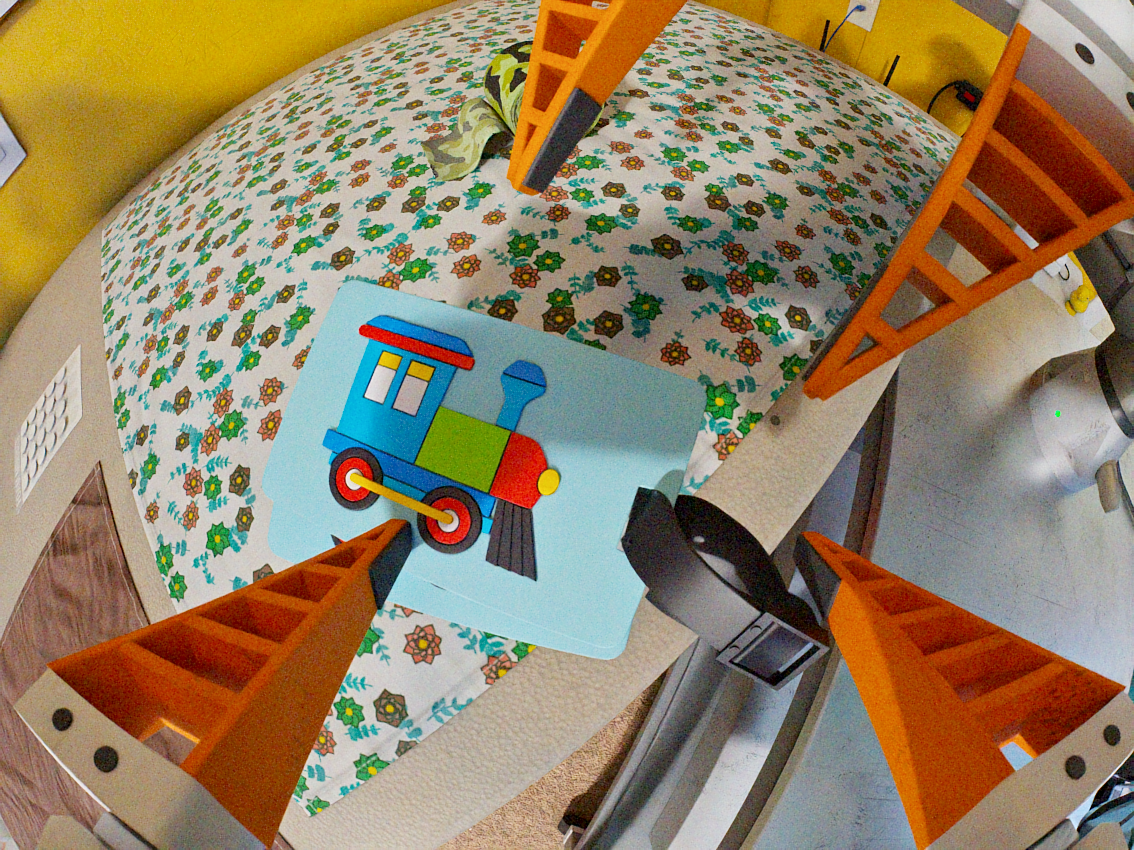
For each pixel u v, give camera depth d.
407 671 0.140
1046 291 0.554
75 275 0.246
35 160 0.171
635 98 0.273
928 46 0.590
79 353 0.205
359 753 0.126
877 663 0.063
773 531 0.159
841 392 0.181
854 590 0.077
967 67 0.549
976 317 0.314
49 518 0.155
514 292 0.201
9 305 0.224
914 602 0.073
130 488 0.166
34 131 0.149
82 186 0.246
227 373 0.190
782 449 0.171
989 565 0.229
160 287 0.220
